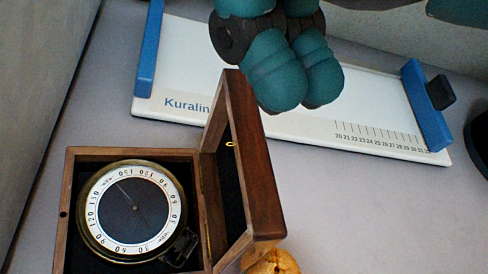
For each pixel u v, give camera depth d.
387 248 0.326
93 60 0.332
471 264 0.348
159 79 0.330
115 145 0.293
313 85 0.077
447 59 0.528
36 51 0.196
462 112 0.491
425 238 0.347
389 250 0.325
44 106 0.231
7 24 0.153
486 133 0.423
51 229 0.243
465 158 0.437
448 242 0.354
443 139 0.381
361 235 0.324
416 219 0.356
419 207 0.367
